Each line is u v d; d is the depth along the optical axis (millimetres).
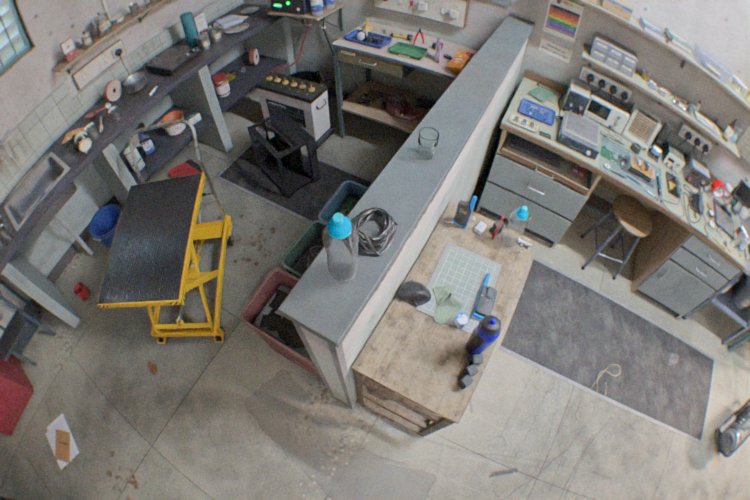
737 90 997
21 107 1387
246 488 1540
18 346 1698
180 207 1648
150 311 1795
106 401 1732
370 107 2518
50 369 1799
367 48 2038
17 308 1570
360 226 921
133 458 1570
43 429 1570
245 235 2327
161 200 1678
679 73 1316
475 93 1244
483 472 1568
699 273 1547
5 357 1393
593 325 1946
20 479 1327
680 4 1006
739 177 1402
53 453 1497
